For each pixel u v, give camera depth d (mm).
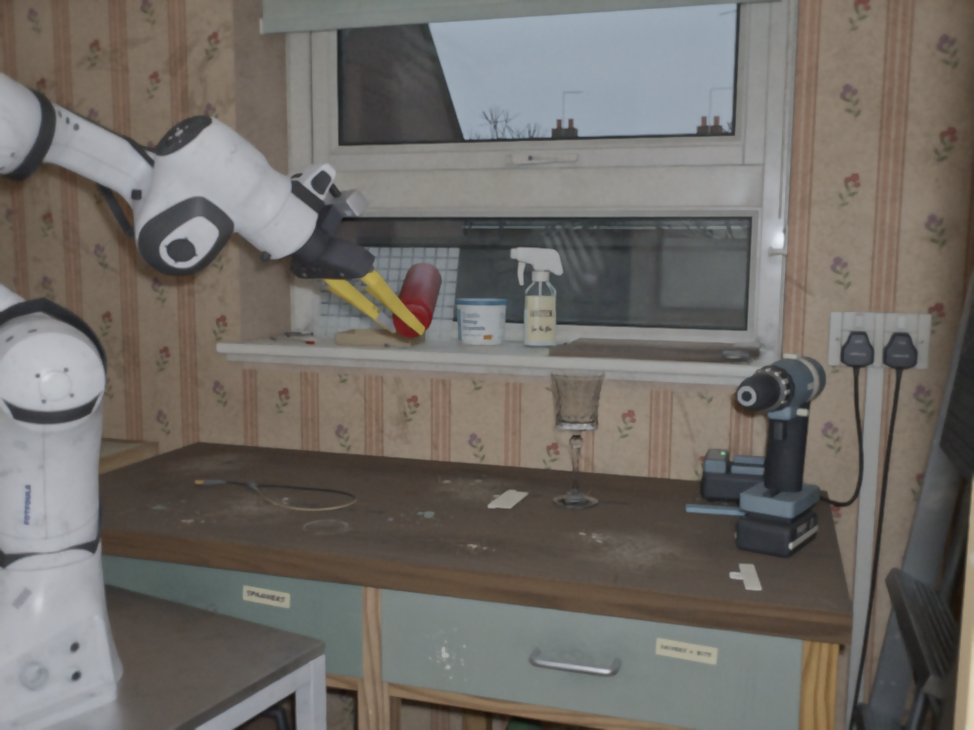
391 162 1928
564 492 1512
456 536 1279
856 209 1478
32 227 1941
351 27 1764
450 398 1716
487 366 1678
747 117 1716
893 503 1515
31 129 966
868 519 1515
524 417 1679
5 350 853
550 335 1777
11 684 902
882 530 1525
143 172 1122
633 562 1179
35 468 909
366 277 1161
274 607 1270
